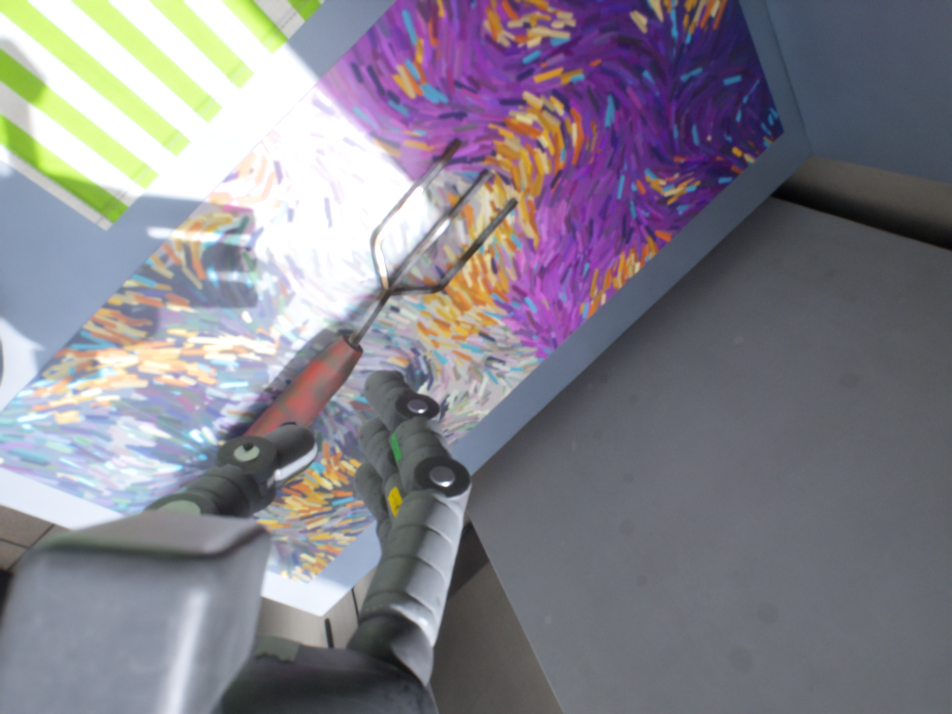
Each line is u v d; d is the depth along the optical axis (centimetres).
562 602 42.2
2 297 28.6
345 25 28.6
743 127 40.6
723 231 44.8
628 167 38.6
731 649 33.8
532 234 38.3
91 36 25.0
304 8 27.5
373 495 21.2
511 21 31.3
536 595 43.9
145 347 32.3
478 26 30.8
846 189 47.7
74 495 35.0
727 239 53.1
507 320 40.9
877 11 30.8
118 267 29.9
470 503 53.9
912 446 34.1
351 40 29.0
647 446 45.5
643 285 44.4
